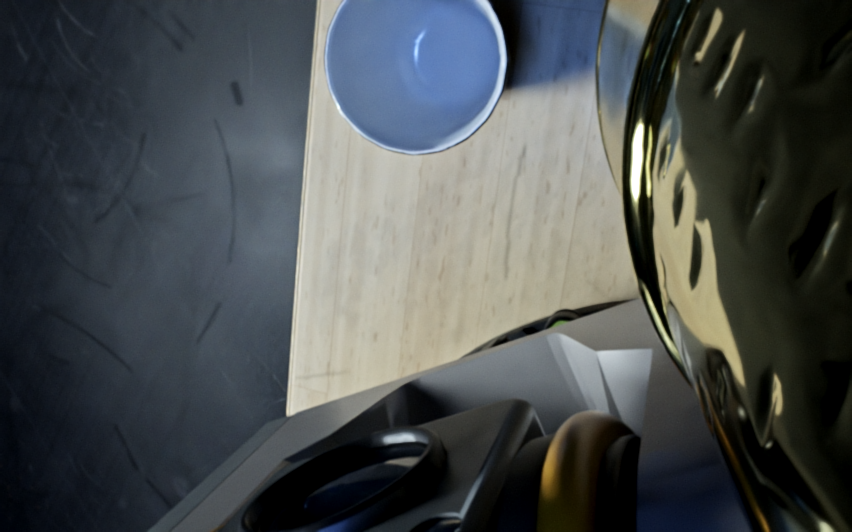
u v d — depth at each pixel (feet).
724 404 0.211
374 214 1.602
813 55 0.179
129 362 5.407
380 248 1.616
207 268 5.051
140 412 5.485
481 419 0.842
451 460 0.768
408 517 0.683
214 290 5.075
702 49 0.251
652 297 0.330
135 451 5.585
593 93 1.429
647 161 0.300
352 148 1.582
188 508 1.117
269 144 4.727
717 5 0.250
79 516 5.906
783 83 0.188
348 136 1.578
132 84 4.889
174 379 5.333
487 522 0.653
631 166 0.311
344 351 1.695
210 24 4.649
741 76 0.214
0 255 5.513
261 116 4.699
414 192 1.568
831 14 0.178
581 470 0.673
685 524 0.613
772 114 0.190
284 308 4.964
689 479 0.646
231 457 1.287
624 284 1.496
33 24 4.989
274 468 1.134
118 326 5.360
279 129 4.687
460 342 1.617
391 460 0.817
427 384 1.268
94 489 5.791
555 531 0.616
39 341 5.596
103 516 5.833
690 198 0.238
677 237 0.252
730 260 0.200
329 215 1.630
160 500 5.631
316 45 1.552
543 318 1.547
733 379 0.197
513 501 0.682
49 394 5.690
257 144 4.749
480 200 1.535
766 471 0.175
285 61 4.575
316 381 1.732
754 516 0.193
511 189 1.513
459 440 0.810
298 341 1.720
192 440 5.415
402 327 1.644
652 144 0.292
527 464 0.727
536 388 1.162
